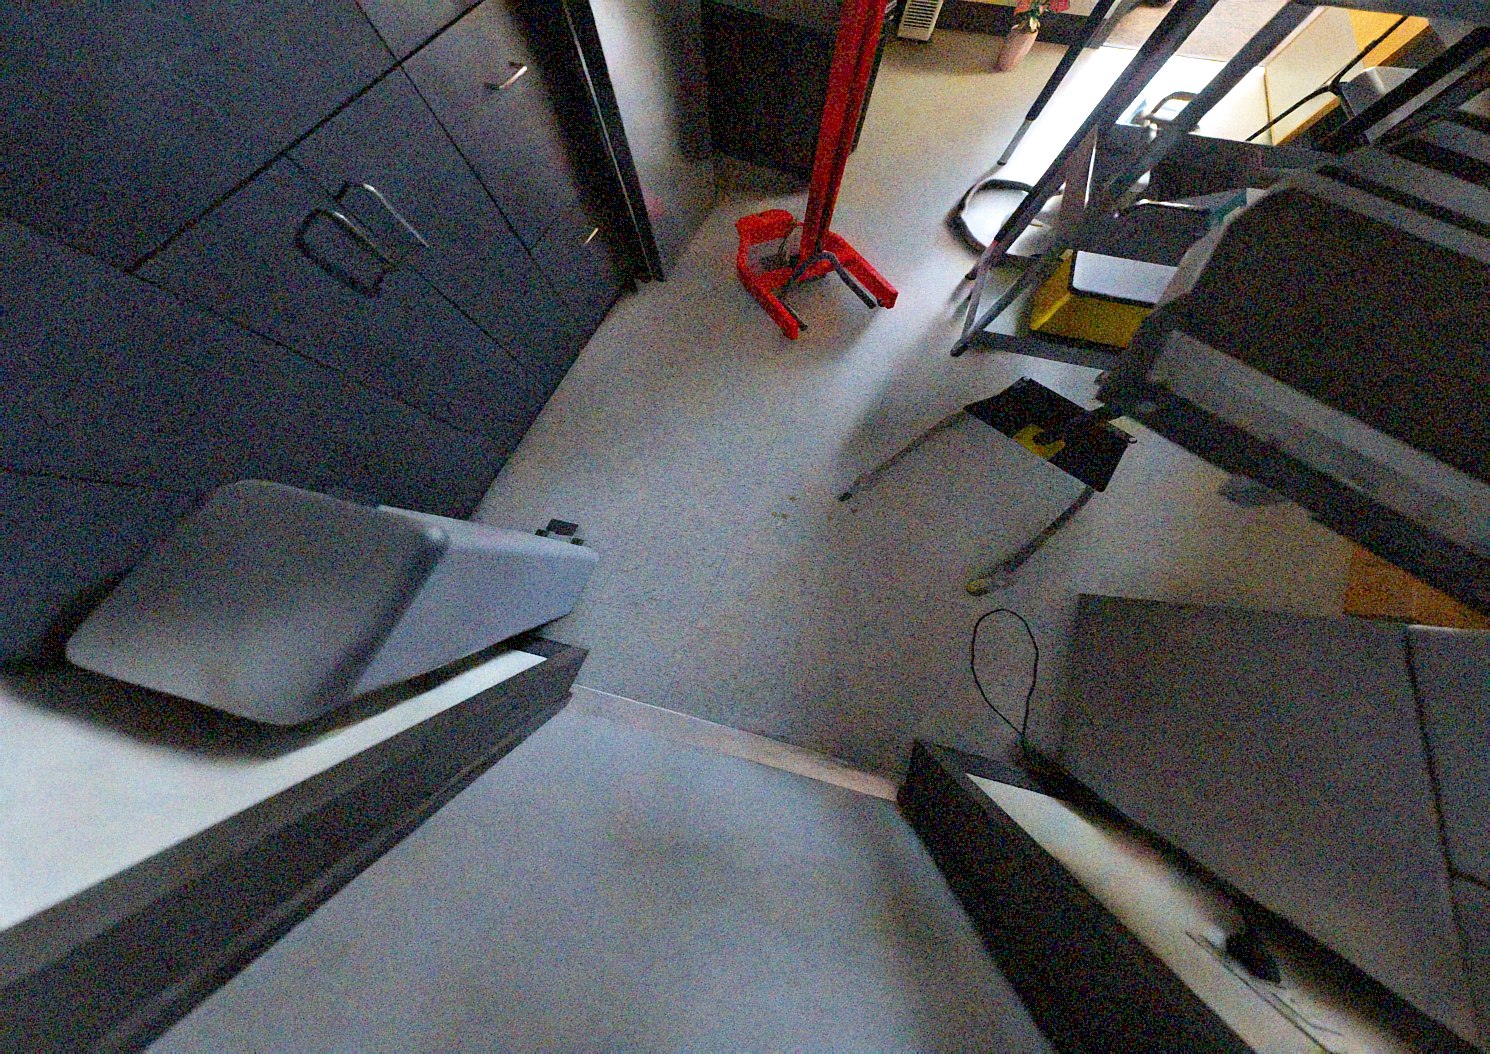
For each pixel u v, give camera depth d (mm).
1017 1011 422
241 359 464
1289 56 1654
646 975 369
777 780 768
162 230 379
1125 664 760
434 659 502
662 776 689
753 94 1294
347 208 502
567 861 471
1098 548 997
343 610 383
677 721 851
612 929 404
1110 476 948
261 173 424
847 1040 356
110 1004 235
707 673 889
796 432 1108
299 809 320
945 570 975
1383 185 384
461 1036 297
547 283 877
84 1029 227
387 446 673
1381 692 466
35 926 212
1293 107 1105
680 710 863
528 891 423
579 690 870
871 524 1015
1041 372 1186
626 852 506
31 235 321
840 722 857
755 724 855
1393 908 407
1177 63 1790
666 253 1173
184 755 354
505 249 743
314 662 368
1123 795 678
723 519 1017
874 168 1514
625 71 748
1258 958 401
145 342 395
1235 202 705
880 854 623
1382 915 411
